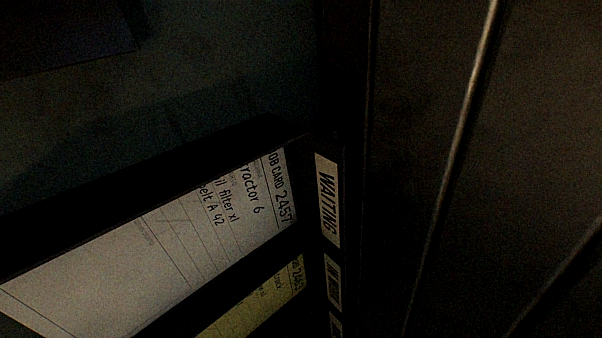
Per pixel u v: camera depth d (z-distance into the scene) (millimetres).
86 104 145
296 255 241
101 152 159
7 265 109
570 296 157
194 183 146
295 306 321
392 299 325
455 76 155
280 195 234
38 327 145
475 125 158
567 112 123
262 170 208
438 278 242
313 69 242
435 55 158
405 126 198
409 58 172
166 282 191
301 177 226
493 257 187
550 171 138
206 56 176
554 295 167
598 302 147
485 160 162
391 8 167
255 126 203
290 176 235
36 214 138
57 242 118
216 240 207
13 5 105
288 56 219
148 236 168
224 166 157
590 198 130
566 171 133
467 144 167
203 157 170
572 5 107
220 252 215
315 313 389
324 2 204
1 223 135
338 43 211
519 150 145
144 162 174
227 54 185
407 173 217
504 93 139
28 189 143
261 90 215
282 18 202
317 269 297
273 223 243
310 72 241
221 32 177
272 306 302
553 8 112
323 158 184
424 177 205
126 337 186
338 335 343
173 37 160
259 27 193
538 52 122
